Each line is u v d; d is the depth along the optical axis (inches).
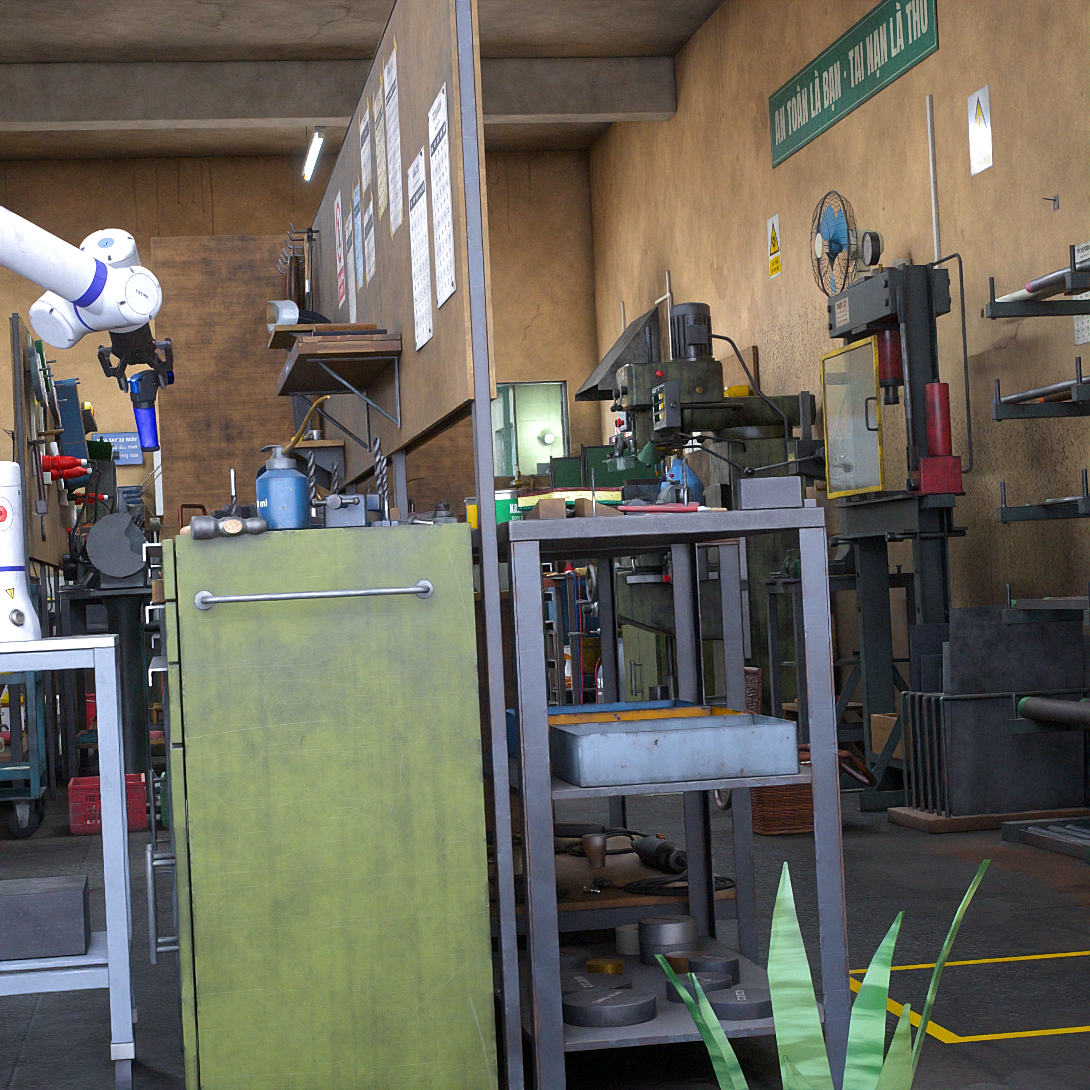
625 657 434.50
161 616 150.53
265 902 120.76
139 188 545.05
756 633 364.52
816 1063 66.45
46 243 147.26
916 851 237.23
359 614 121.99
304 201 551.46
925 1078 131.70
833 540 304.46
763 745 126.44
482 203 123.70
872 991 66.20
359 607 122.00
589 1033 126.00
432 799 122.37
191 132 518.03
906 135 325.29
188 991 120.05
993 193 292.69
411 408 151.69
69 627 379.81
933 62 312.74
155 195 545.63
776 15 389.29
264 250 259.11
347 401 203.75
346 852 121.53
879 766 278.60
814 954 176.37
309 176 505.50
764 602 364.88
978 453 302.43
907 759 286.29
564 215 561.91
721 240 434.23
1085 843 221.24
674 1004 133.35
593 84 462.90
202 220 547.31
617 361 490.26
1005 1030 144.10
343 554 121.94
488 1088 122.44
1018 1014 149.00
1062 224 270.93
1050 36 271.91
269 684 121.10
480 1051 122.42
